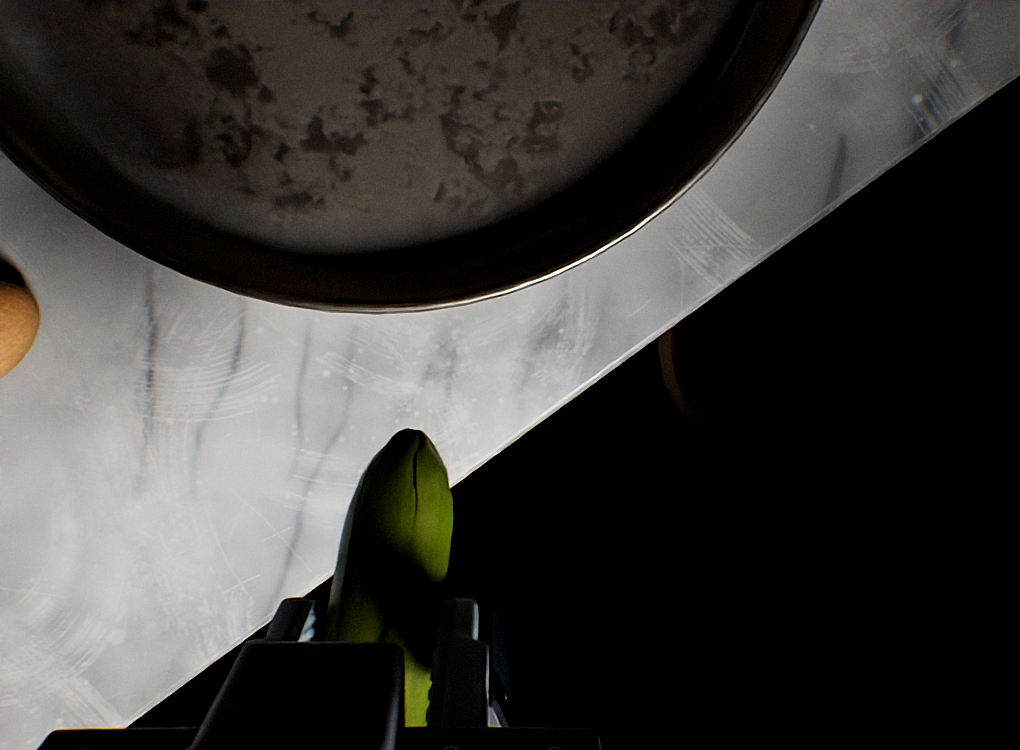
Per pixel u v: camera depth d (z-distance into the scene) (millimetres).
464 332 423
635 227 379
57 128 400
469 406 428
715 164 415
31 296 402
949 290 1023
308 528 435
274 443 429
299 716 152
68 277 416
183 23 401
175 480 430
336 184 412
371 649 173
